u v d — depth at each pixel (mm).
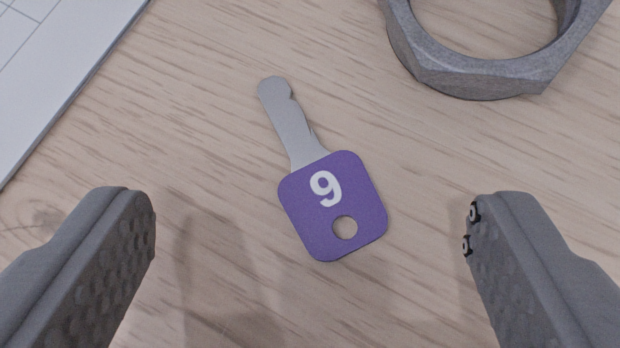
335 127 125
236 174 123
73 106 134
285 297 112
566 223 112
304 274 114
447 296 109
